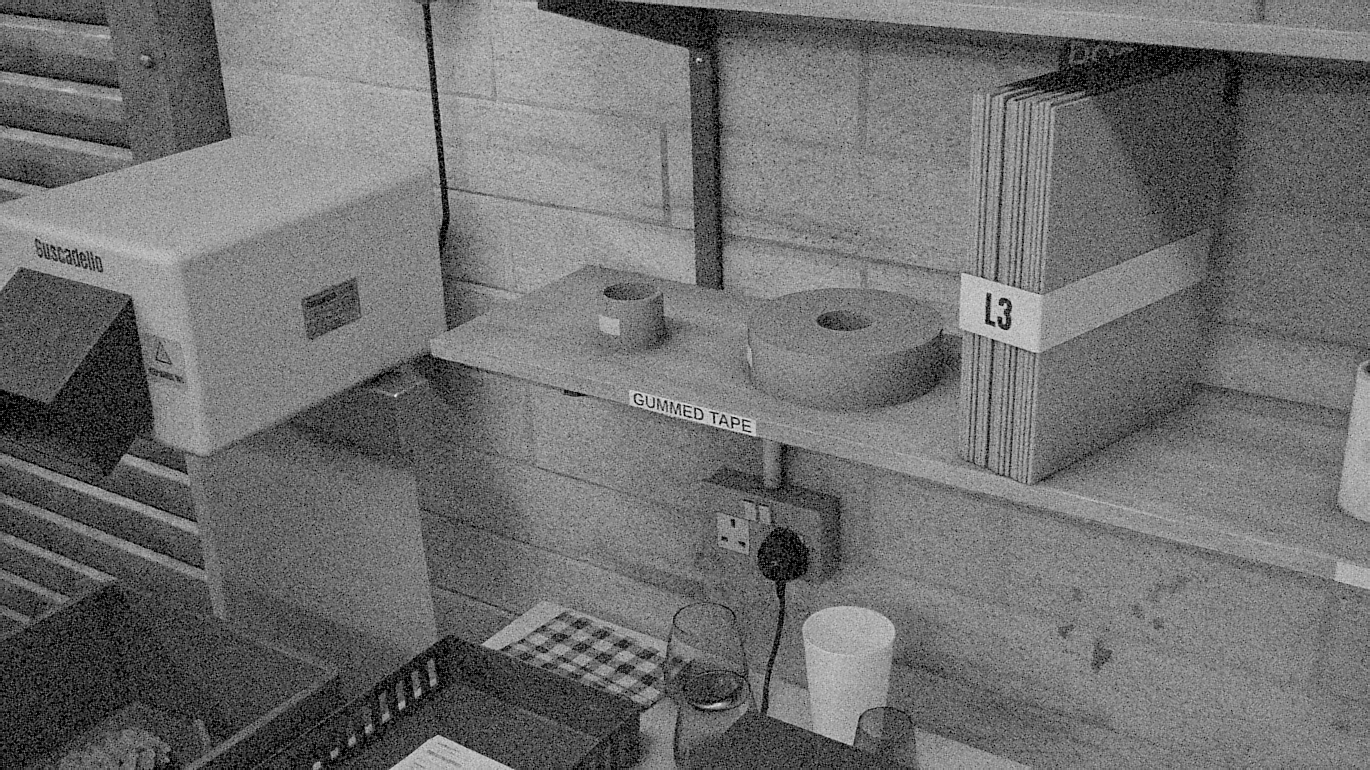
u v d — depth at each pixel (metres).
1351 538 1.071
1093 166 1.093
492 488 1.898
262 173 1.624
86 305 1.448
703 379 1.363
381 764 1.549
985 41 1.342
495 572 1.950
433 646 1.635
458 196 1.758
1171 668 1.454
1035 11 1.030
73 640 1.777
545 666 1.702
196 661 1.765
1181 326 1.240
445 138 1.736
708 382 1.357
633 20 1.383
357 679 1.864
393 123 1.773
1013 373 1.138
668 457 1.717
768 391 1.326
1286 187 1.241
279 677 1.681
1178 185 1.177
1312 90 1.204
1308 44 0.942
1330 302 1.254
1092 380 1.173
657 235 1.616
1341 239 1.231
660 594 1.799
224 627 1.709
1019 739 1.582
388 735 1.592
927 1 1.071
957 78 1.366
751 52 1.475
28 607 2.544
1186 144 1.168
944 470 1.198
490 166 1.713
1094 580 1.467
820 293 1.417
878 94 1.415
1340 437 1.218
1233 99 1.238
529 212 1.705
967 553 1.538
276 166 1.649
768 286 1.559
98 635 1.805
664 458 1.720
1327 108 1.202
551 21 1.595
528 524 1.884
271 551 1.872
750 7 1.150
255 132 1.911
